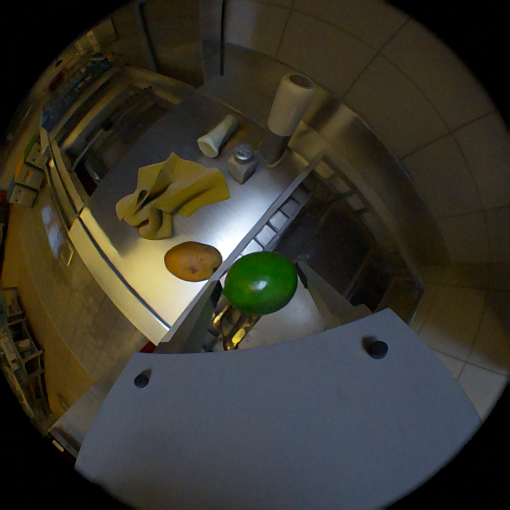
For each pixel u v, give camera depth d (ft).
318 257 0.868
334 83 0.798
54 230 3.189
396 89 0.505
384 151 0.984
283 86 0.552
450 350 0.636
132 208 0.964
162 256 1.179
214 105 1.248
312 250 0.864
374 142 0.991
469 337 0.506
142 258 1.154
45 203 3.022
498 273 0.387
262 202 1.289
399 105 0.593
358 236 0.908
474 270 0.723
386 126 0.819
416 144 0.724
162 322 1.128
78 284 3.400
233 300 0.445
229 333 0.832
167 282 1.180
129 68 1.041
